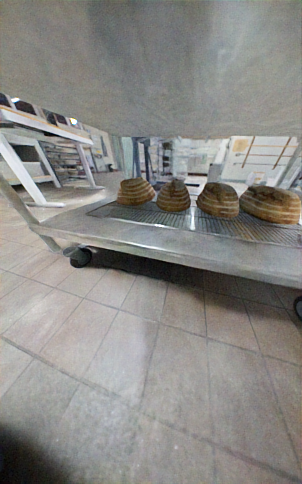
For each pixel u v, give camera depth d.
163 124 0.397
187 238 0.281
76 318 0.323
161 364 0.253
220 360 0.262
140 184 0.408
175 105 0.268
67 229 0.298
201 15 0.103
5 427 0.180
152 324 0.319
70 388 0.220
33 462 0.159
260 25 0.108
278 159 3.065
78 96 0.243
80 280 0.430
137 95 0.234
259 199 0.335
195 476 0.156
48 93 0.233
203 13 0.102
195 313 0.347
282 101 0.230
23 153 1.756
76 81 0.197
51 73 0.179
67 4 0.097
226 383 0.233
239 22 0.107
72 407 0.202
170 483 0.152
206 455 0.170
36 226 0.297
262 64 0.150
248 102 0.241
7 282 0.408
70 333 0.294
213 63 0.153
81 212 0.403
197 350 0.275
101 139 5.149
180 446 0.175
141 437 0.181
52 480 0.149
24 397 0.207
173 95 0.230
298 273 0.196
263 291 0.416
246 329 0.315
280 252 0.245
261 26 0.109
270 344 0.288
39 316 0.323
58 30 0.118
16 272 0.447
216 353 0.272
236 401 0.214
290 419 0.197
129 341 0.285
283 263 0.216
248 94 0.215
